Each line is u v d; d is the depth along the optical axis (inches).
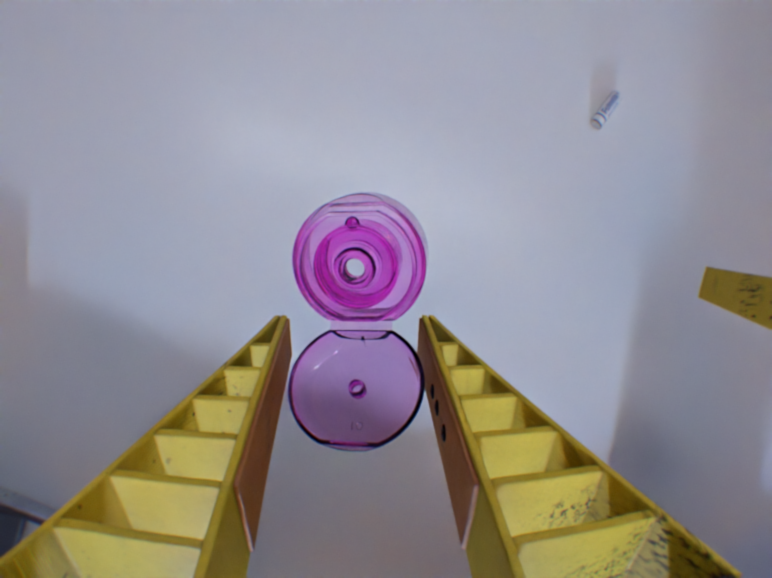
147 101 11.34
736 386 13.59
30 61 10.82
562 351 12.56
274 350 5.02
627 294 13.02
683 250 13.51
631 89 13.69
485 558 2.83
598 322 12.80
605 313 12.85
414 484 11.69
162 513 3.01
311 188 11.86
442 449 4.34
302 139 11.91
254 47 11.89
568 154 13.05
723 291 6.76
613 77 13.61
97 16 11.23
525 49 13.15
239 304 11.39
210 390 4.29
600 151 13.25
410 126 12.37
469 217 12.42
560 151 13.01
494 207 12.55
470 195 12.47
